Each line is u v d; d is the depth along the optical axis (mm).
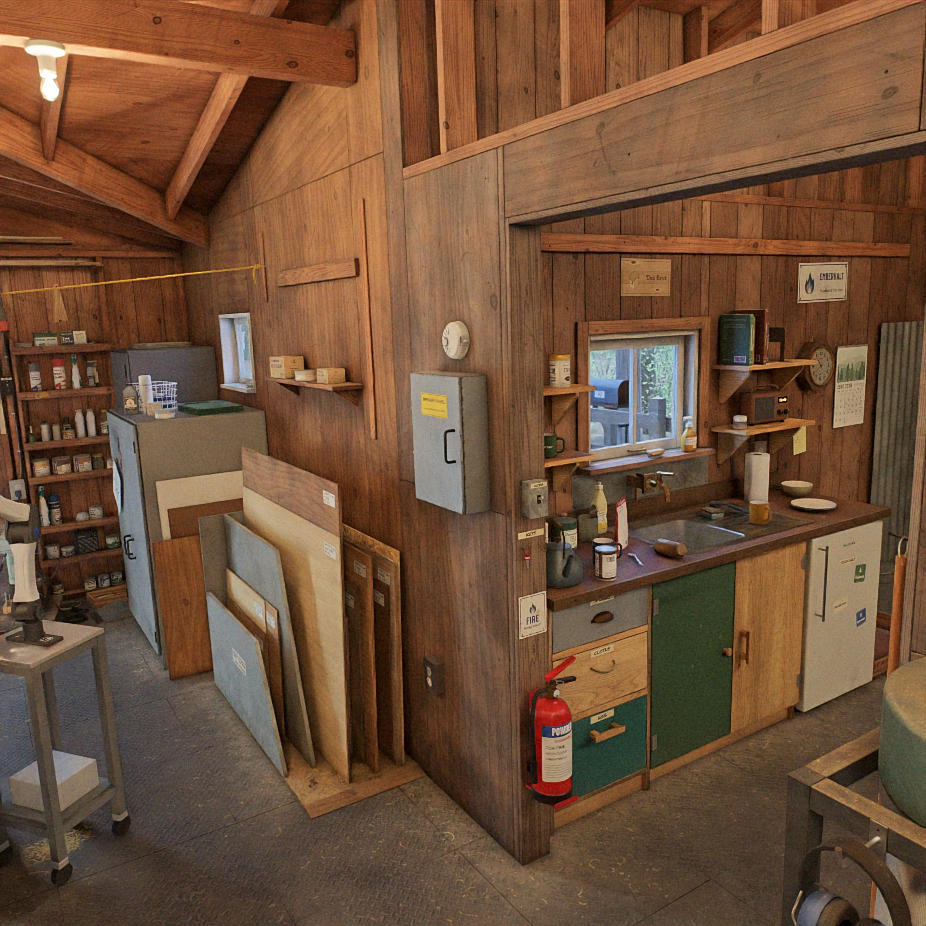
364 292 3129
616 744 2949
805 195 4109
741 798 3008
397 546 3189
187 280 5498
